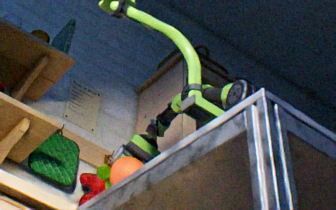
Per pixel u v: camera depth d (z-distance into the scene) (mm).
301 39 3089
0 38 1886
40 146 1908
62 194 1902
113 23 2668
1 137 1787
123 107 2343
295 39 3096
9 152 1837
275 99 795
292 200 673
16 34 1862
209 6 3029
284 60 3213
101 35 2555
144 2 2938
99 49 2485
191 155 859
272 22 3039
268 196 672
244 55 3194
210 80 2231
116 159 1482
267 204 676
